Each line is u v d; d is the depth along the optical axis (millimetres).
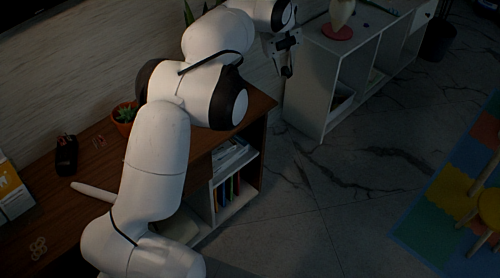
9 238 1042
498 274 1744
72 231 1076
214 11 763
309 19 2052
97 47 1209
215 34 702
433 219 1968
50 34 1052
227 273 1067
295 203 2026
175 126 640
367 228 1937
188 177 1331
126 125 1248
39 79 1108
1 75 997
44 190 1163
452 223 1951
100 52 1229
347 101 2323
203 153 1290
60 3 960
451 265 1789
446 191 2089
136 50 1339
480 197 1712
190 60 718
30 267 989
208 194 1566
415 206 2021
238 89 689
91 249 699
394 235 1904
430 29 2779
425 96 2627
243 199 1868
